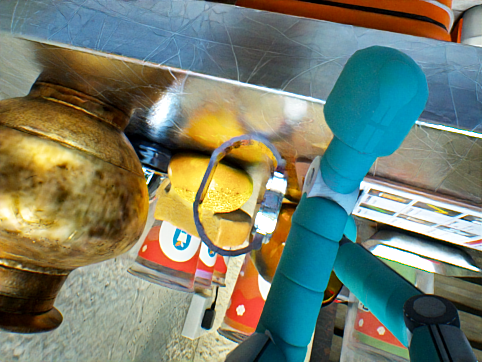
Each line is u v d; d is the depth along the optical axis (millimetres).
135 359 758
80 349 579
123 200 243
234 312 605
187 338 1031
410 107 105
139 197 260
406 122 107
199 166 328
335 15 583
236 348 100
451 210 253
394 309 120
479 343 1115
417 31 555
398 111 104
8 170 212
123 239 244
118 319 672
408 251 390
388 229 421
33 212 209
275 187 222
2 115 240
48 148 227
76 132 246
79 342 574
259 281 619
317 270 109
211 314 1016
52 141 232
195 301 1015
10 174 211
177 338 960
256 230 216
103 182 236
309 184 121
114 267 634
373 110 106
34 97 270
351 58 115
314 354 1116
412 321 110
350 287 142
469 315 1139
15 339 454
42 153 224
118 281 653
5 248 215
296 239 113
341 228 115
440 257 385
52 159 224
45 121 242
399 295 122
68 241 219
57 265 233
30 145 225
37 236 211
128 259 673
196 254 575
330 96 118
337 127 112
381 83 104
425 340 103
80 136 245
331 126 114
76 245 222
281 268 112
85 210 222
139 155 365
